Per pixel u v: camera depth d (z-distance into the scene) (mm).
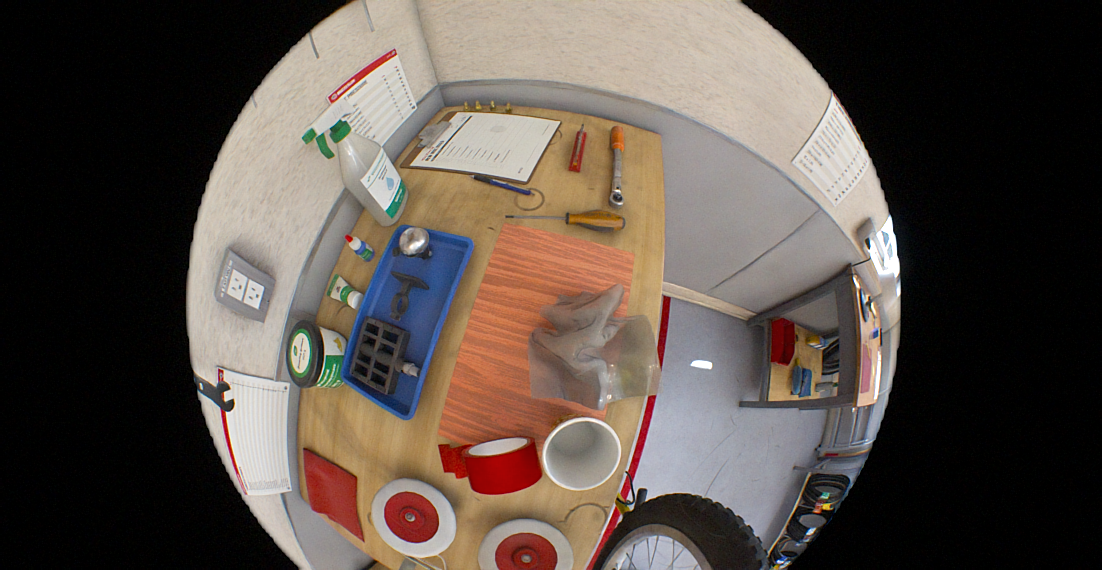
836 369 1028
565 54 347
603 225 357
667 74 321
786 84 149
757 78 199
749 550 64
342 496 240
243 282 143
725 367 1171
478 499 268
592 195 405
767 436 1013
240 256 143
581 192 407
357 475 265
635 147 449
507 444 285
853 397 274
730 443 1033
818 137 191
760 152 376
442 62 381
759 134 332
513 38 318
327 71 144
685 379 1163
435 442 292
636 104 428
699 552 113
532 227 385
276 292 239
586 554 237
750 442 1018
